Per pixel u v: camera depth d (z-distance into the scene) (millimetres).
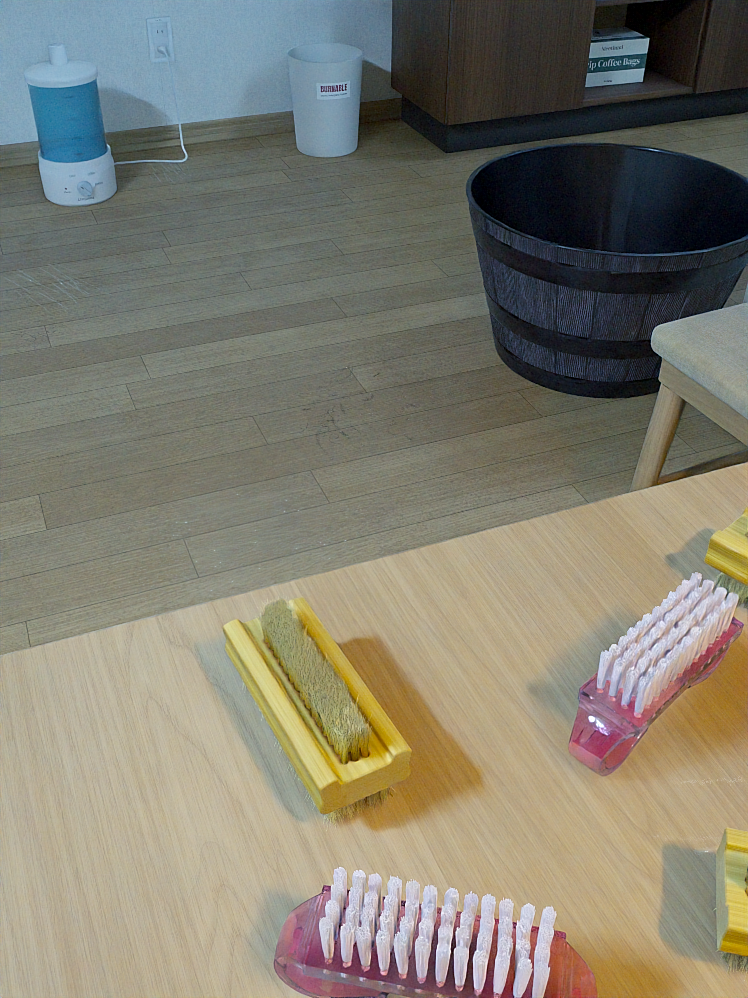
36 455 1825
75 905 373
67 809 405
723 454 1833
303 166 2972
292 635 418
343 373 2052
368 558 1607
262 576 1573
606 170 2172
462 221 2658
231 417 1924
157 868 385
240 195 2795
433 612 494
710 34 3093
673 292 1782
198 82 3039
